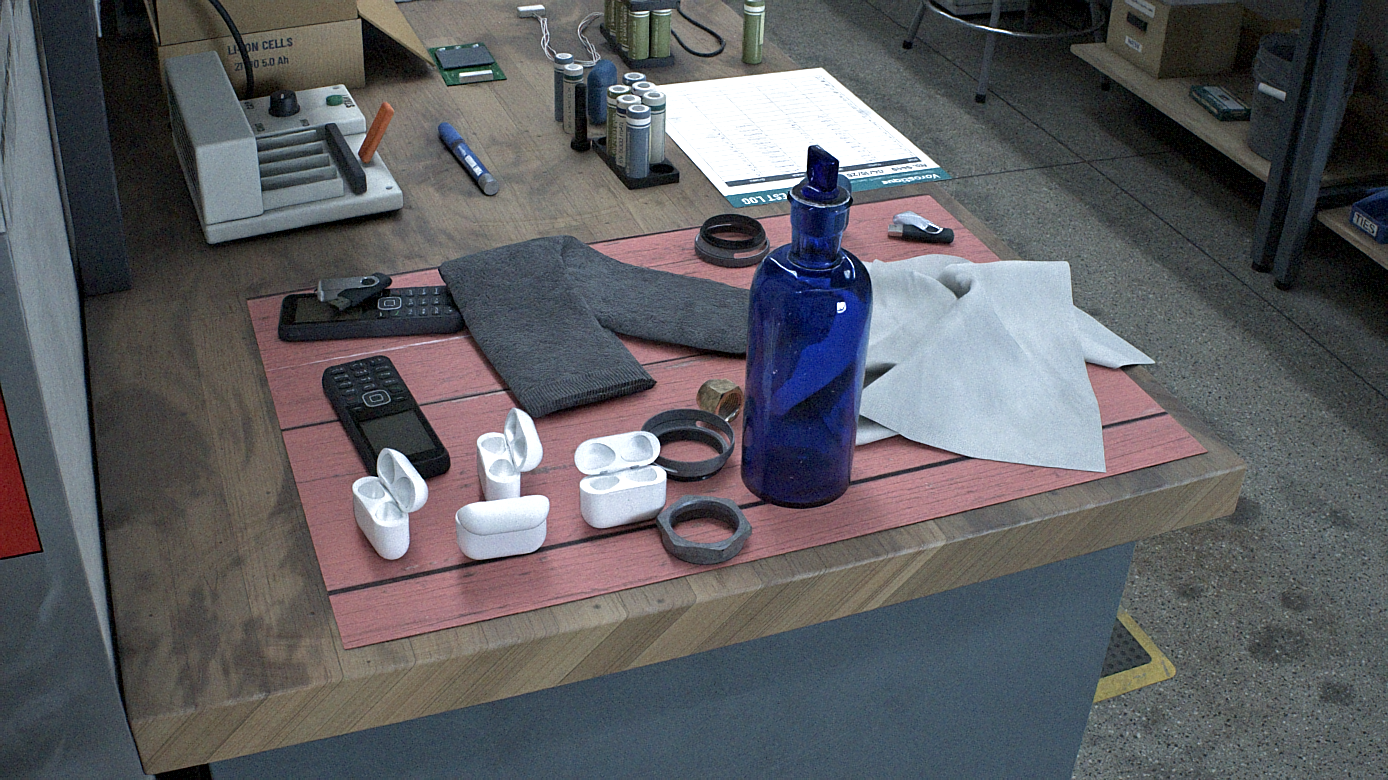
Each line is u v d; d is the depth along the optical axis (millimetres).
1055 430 1054
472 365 1097
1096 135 3744
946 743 1141
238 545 921
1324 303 3086
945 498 987
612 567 919
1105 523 1005
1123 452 1037
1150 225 3341
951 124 3748
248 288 1180
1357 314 3055
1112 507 999
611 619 883
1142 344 2911
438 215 1291
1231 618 2253
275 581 895
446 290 1154
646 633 899
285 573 902
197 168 1185
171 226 1264
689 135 1442
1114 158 3632
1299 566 2360
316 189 1249
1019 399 1078
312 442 1011
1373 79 3503
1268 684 2133
